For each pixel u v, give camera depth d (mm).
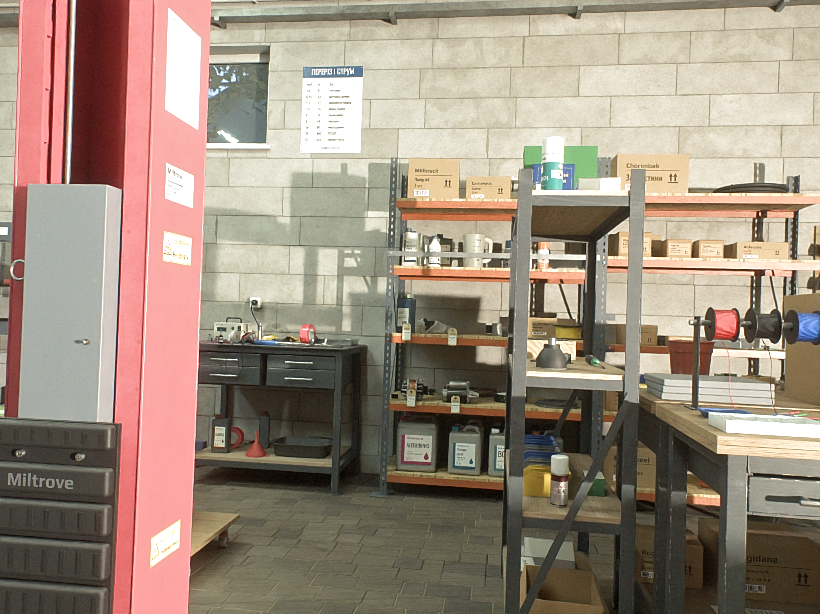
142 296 1151
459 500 3808
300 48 4499
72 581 1106
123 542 1148
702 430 1393
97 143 1388
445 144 4353
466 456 3824
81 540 1105
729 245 3807
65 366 1125
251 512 3456
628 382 1828
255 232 4521
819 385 1886
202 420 4551
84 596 1077
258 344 3922
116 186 1381
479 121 4325
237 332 4061
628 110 4198
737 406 1818
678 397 1880
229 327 4261
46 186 1135
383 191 4405
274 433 4479
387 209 4399
